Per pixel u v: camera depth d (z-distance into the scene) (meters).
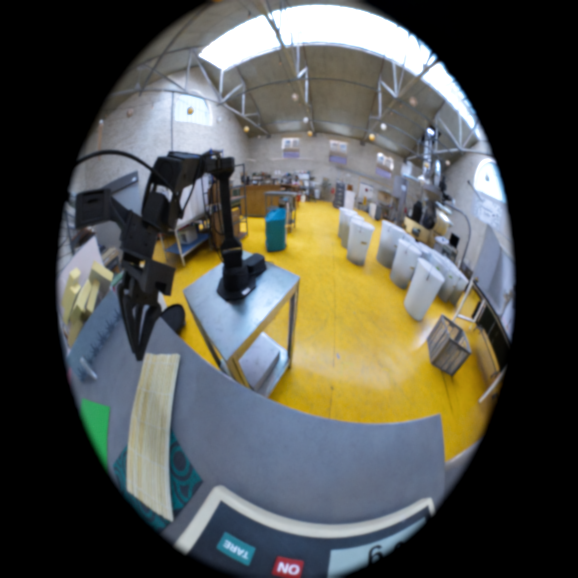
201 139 5.172
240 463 0.105
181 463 0.077
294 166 9.755
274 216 2.419
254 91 4.968
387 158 6.794
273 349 0.949
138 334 0.105
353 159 7.953
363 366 1.063
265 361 0.878
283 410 0.163
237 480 0.087
